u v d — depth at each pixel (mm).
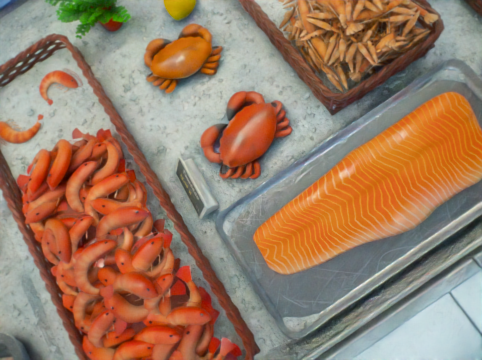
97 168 577
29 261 622
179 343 498
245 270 562
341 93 561
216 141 631
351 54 532
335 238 552
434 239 545
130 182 581
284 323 546
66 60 675
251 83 647
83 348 508
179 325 503
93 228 546
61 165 540
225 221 592
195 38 640
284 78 639
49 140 644
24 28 767
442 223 552
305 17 564
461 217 550
